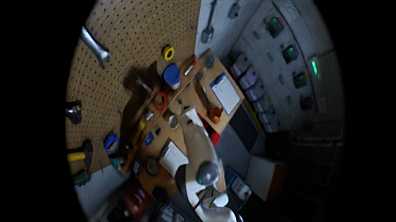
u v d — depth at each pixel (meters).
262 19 0.824
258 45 1.214
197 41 0.611
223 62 1.921
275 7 0.506
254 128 1.996
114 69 0.176
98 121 0.177
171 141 0.762
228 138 1.841
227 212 0.287
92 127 0.142
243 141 1.908
